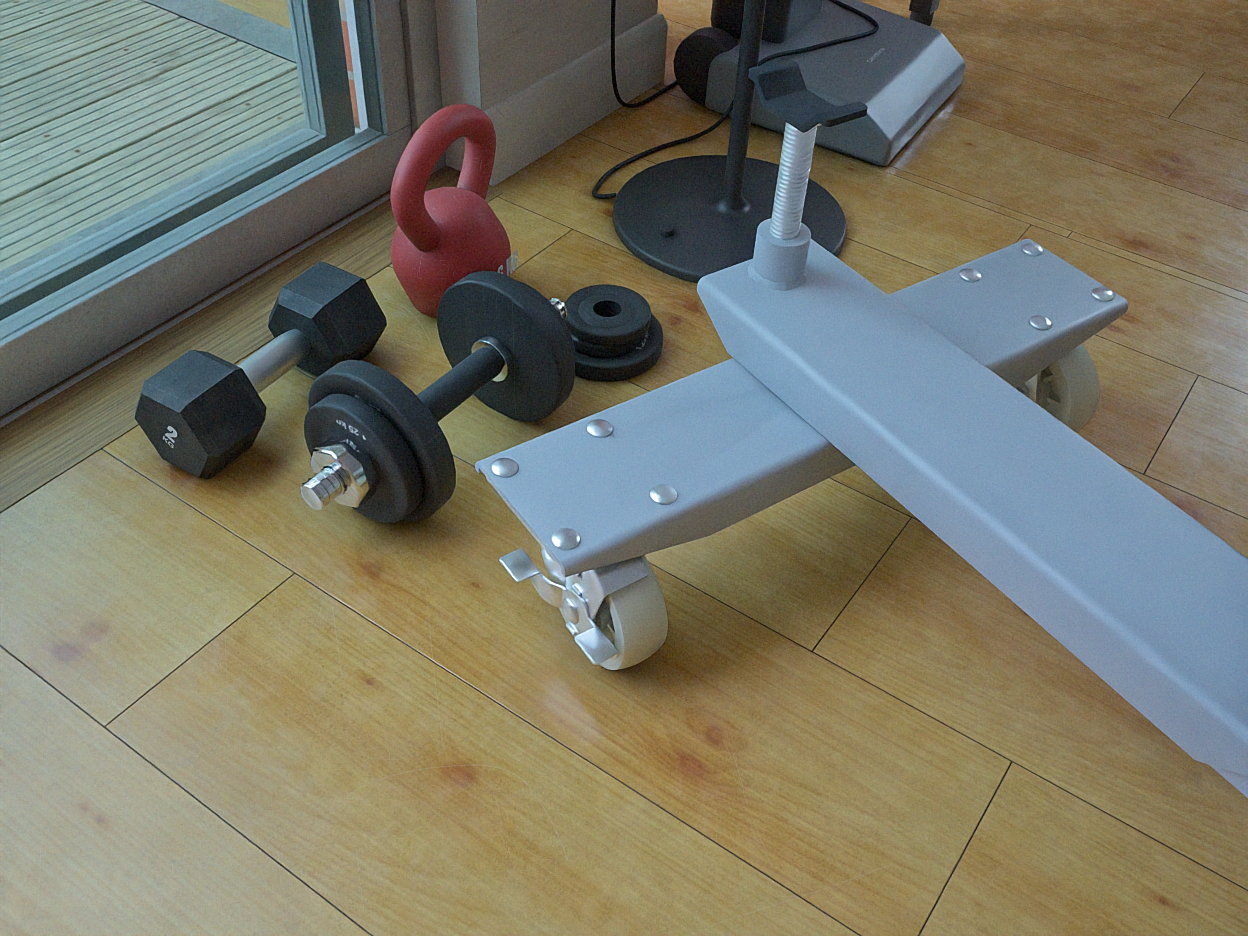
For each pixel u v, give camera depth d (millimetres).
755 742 888
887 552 1035
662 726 894
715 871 812
